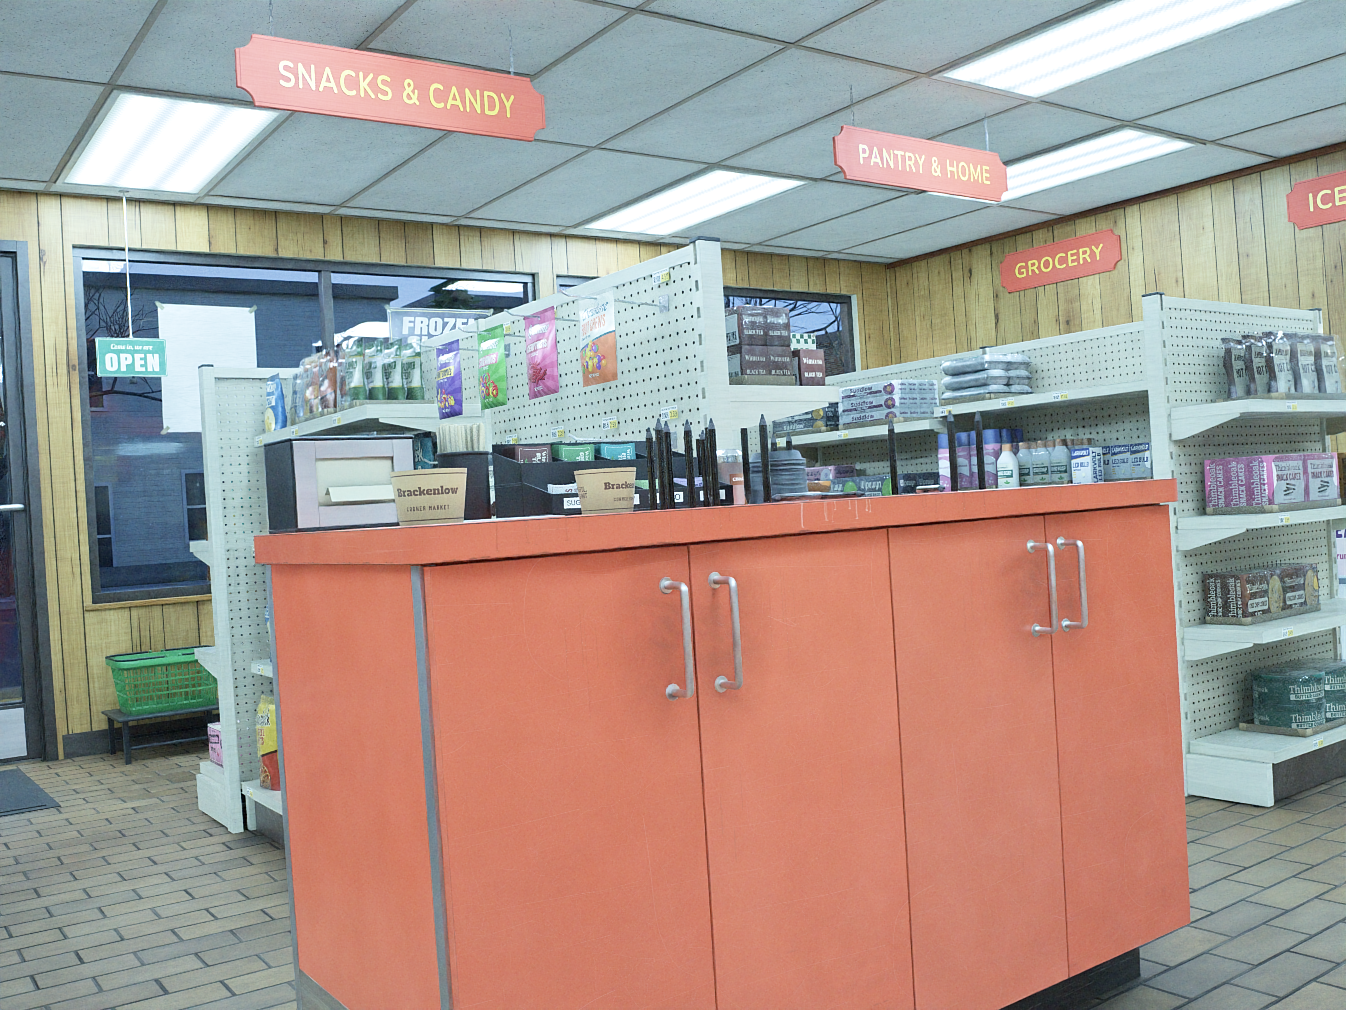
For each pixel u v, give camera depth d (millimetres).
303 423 3250
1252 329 3616
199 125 4313
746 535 1519
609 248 6603
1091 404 4021
